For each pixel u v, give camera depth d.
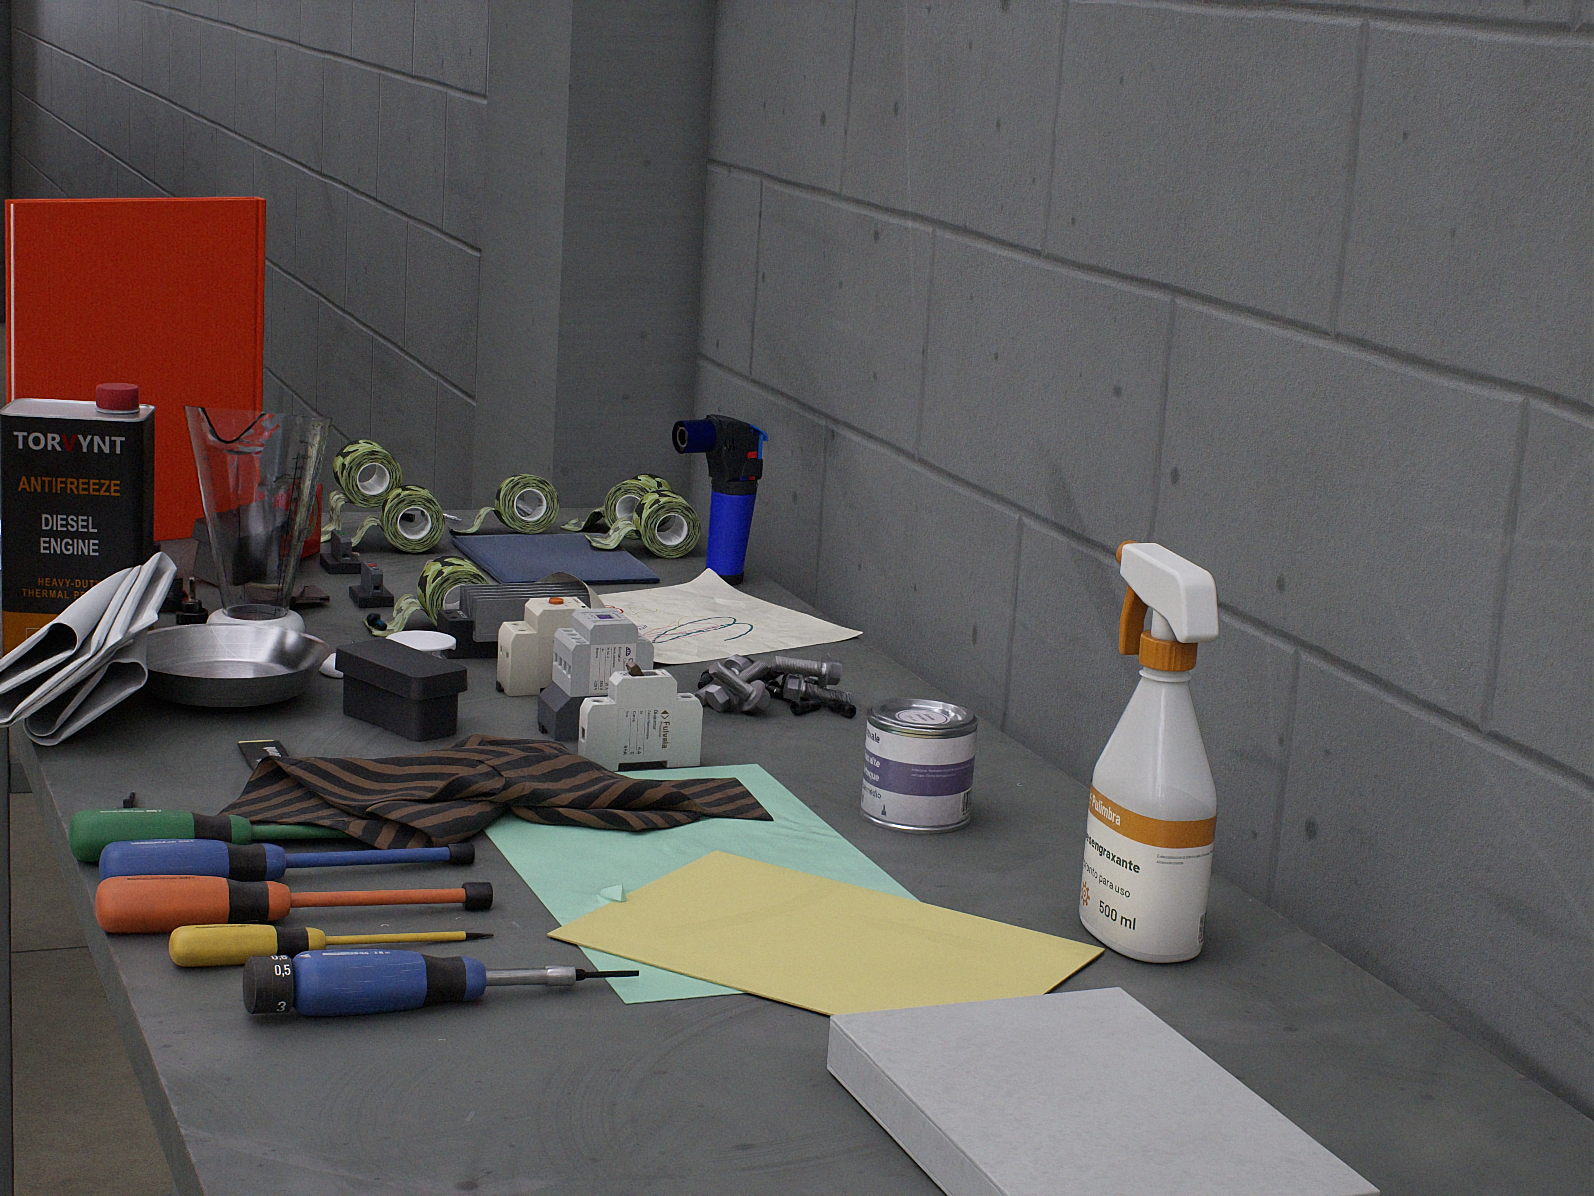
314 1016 1.406
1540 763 1.491
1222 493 1.798
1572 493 1.458
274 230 4.790
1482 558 1.535
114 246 2.341
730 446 2.370
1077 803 1.848
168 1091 1.305
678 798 1.755
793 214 2.494
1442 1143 1.341
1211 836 1.548
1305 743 1.713
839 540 2.416
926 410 2.234
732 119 2.634
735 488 2.382
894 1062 1.319
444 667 1.901
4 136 8.920
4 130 8.916
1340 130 1.654
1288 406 1.719
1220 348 1.795
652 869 1.660
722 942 1.540
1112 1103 1.287
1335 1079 1.411
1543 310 1.476
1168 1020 1.476
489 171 2.909
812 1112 1.330
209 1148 1.248
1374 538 1.635
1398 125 1.597
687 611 2.302
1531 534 1.492
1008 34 2.071
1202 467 1.822
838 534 2.418
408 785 1.741
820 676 2.032
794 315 2.499
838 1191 1.247
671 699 1.854
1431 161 1.567
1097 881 1.582
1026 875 1.696
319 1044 1.372
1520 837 1.510
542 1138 1.282
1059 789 1.877
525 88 2.771
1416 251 1.584
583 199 2.665
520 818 1.738
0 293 9.041
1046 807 1.835
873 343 2.331
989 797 1.849
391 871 1.628
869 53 2.319
